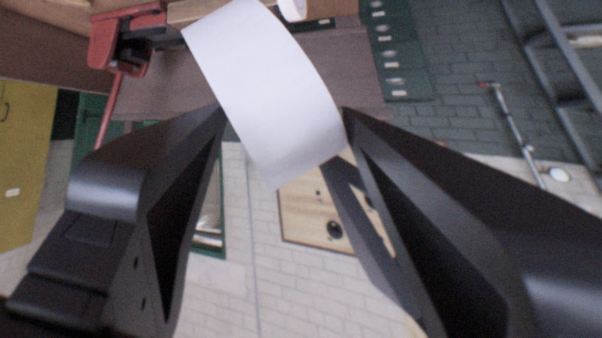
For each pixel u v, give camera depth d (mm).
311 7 649
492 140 2058
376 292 2086
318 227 2317
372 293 2093
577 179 1879
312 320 2192
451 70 2257
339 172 161
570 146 1924
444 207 63
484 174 69
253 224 2535
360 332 2072
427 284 75
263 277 2392
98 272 59
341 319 2127
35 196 2184
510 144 2020
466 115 2146
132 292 65
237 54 113
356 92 649
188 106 829
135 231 66
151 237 93
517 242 51
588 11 2073
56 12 698
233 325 2395
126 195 68
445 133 2164
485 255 54
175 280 86
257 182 2622
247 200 2614
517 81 2095
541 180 1879
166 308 84
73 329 53
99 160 77
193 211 99
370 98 634
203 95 818
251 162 2698
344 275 2179
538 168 1946
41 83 726
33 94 2297
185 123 105
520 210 57
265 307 2333
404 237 83
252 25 118
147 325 72
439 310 72
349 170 162
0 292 2320
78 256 62
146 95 907
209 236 8053
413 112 2277
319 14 686
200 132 105
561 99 1994
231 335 2384
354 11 666
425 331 183
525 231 52
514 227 53
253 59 110
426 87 1995
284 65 108
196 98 825
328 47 706
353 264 2174
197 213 103
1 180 2004
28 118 2231
